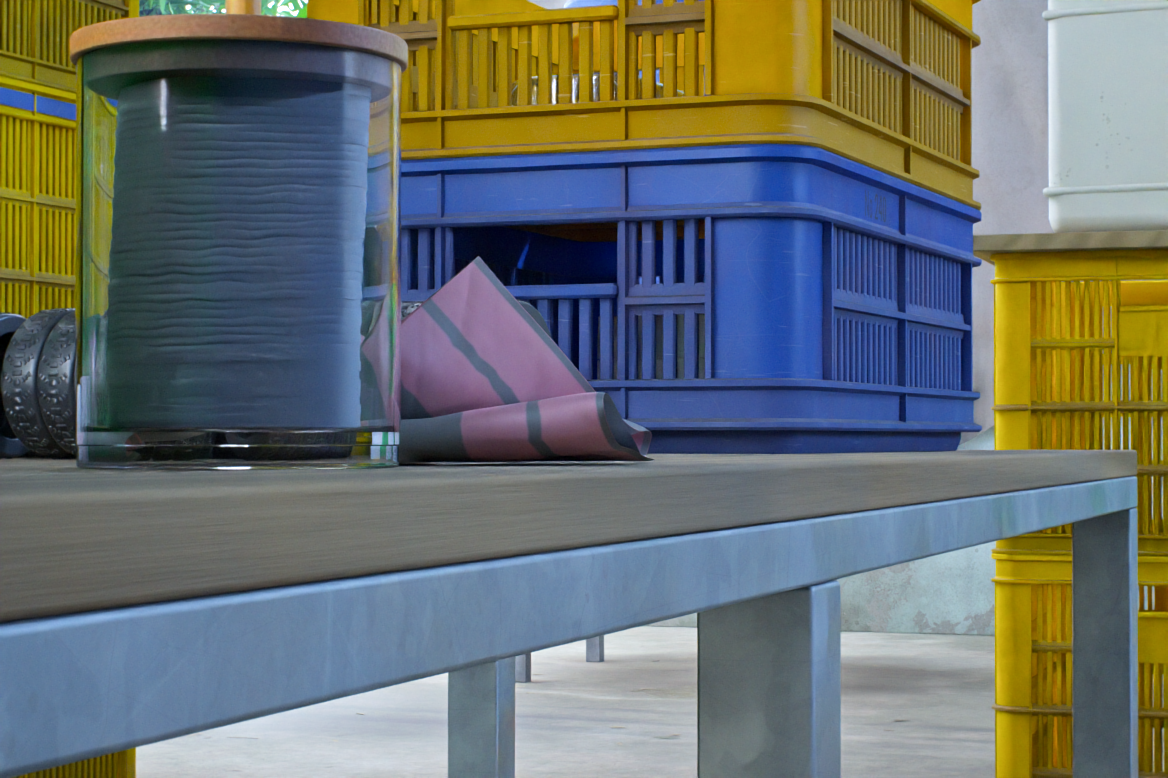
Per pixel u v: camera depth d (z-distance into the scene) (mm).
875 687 5172
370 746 4178
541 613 545
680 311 1236
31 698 345
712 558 676
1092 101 2997
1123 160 2978
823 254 1254
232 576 404
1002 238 2987
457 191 1283
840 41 1288
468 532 504
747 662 796
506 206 1272
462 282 710
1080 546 1661
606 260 1684
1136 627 1677
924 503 974
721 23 1231
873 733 4366
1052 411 3008
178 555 386
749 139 1218
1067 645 2996
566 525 561
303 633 429
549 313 1264
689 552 655
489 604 515
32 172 2402
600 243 1685
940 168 1489
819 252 1249
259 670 413
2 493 344
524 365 712
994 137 6479
